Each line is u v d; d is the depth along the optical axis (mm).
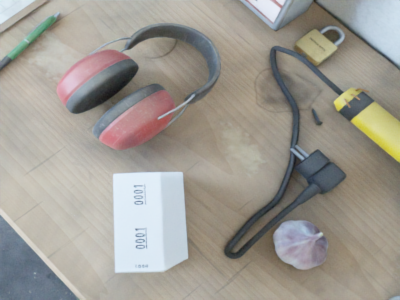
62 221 904
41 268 1732
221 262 886
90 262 884
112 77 902
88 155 940
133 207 798
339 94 948
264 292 872
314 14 1033
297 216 911
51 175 928
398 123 919
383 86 987
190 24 1023
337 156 945
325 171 903
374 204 919
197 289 872
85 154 941
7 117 960
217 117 965
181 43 1010
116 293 869
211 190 923
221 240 897
